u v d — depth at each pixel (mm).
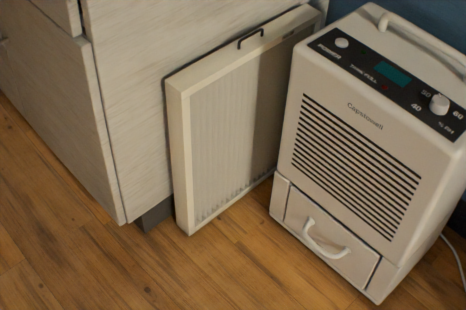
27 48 978
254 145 1198
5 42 1051
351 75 826
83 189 1284
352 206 975
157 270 1147
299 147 1007
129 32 805
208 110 989
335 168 956
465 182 961
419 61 860
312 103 913
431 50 883
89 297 1094
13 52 1076
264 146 1228
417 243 927
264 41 982
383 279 1016
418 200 831
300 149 1009
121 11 768
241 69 978
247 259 1173
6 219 1214
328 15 1207
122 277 1131
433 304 1101
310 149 984
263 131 1197
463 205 1173
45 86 1007
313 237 1135
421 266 1166
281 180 1117
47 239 1185
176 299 1102
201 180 1130
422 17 1011
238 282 1134
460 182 898
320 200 1045
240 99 1033
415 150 783
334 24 917
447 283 1136
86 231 1205
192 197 1113
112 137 920
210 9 908
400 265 958
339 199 995
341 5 1160
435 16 985
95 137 919
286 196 1136
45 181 1296
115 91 859
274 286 1130
